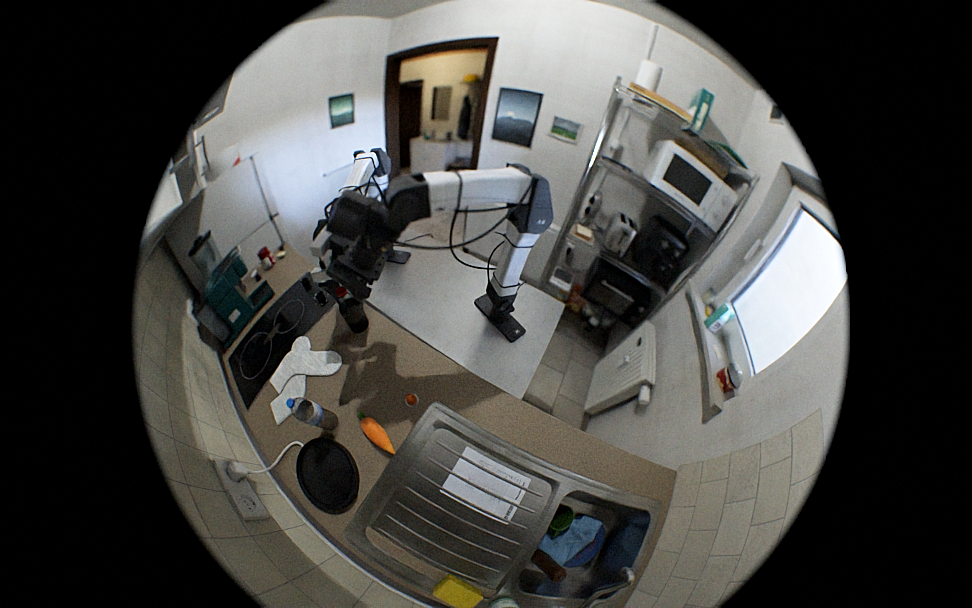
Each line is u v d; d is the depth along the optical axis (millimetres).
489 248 1778
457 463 423
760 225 326
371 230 272
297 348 479
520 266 504
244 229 477
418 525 323
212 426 155
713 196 493
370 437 385
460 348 624
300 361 454
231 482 110
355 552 237
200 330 276
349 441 395
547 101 805
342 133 1008
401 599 166
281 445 327
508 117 978
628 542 341
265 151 539
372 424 402
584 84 620
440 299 716
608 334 1757
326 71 434
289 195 949
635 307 1184
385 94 1008
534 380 1542
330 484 312
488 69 720
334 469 336
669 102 330
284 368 434
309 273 649
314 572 106
